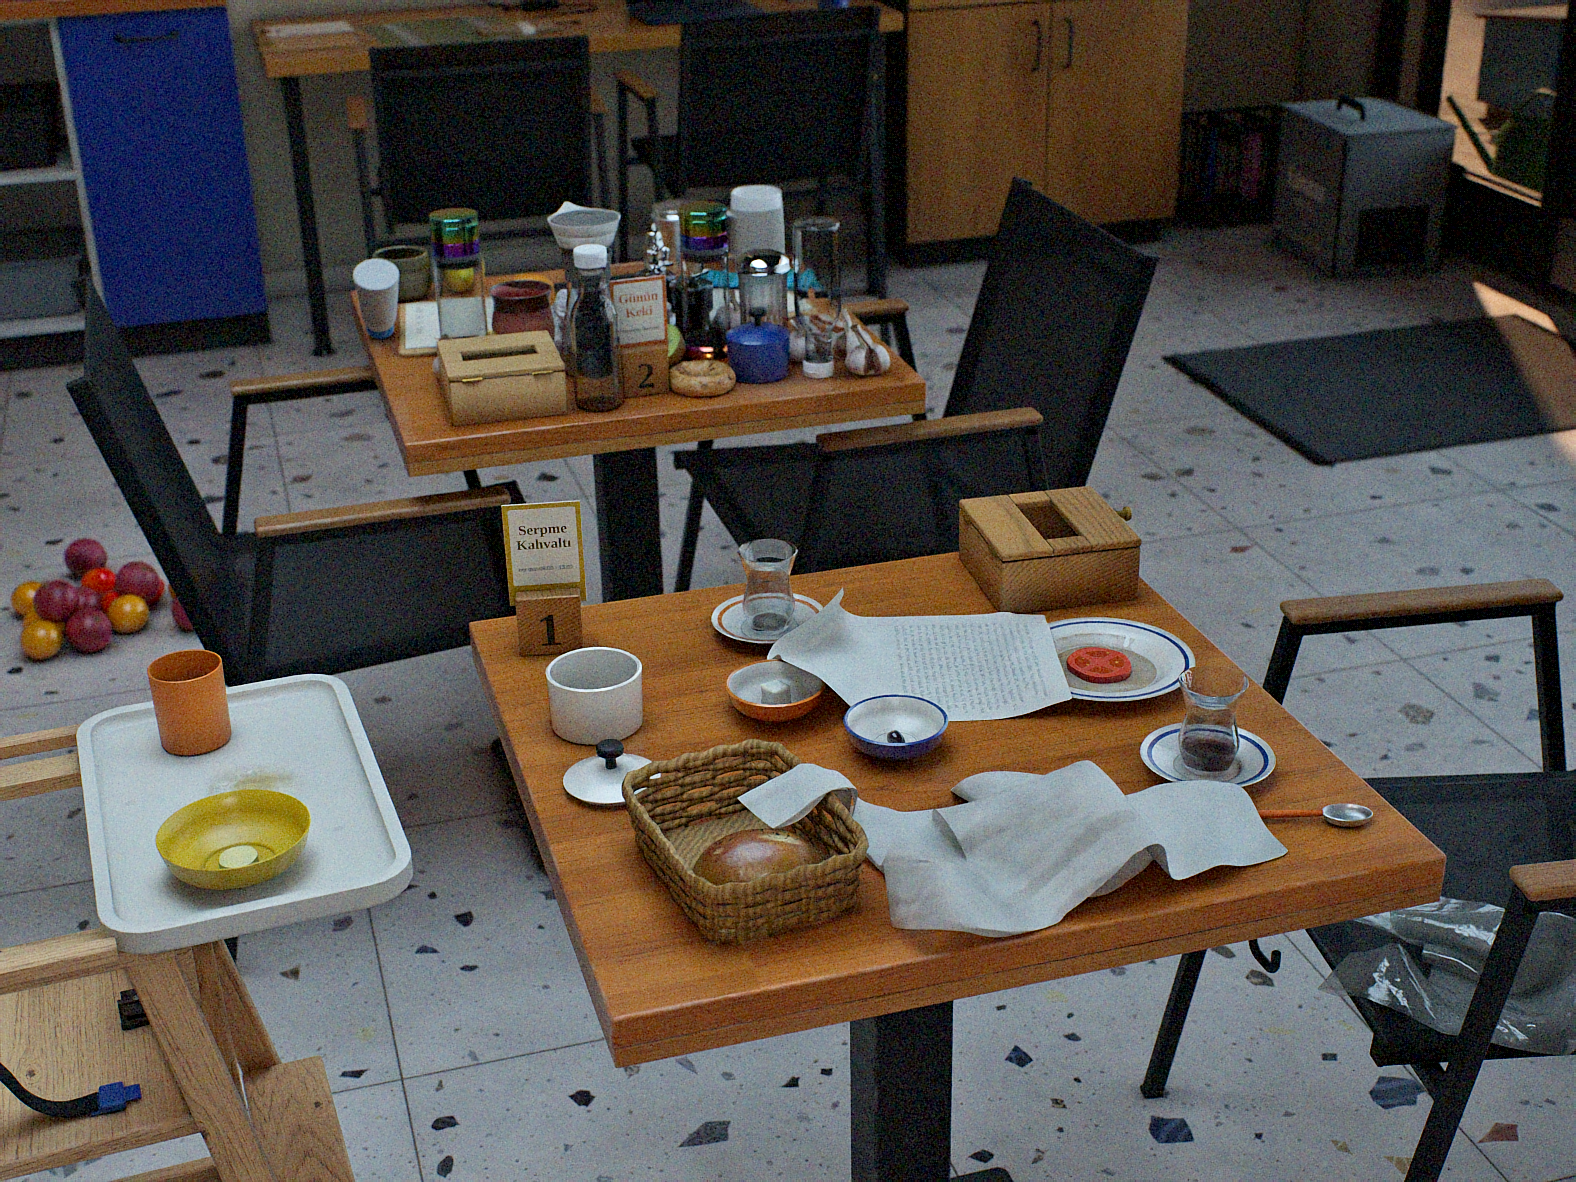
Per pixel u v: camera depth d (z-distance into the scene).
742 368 2.654
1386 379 4.803
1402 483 4.240
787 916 1.550
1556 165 5.277
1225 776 1.724
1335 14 5.997
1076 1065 2.552
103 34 4.775
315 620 2.778
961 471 3.236
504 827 3.090
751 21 4.642
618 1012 1.455
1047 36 5.523
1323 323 5.211
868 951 1.516
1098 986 2.699
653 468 2.927
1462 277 5.547
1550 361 4.894
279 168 5.475
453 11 5.356
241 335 5.216
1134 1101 2.488
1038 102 5.593
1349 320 5.229
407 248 3.045
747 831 1.578
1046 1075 2.536
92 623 3.621
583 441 2.555
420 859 3.014
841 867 1.524
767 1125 2.462
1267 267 5.671
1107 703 1.855
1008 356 3.169
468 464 2.524
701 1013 1.468
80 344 5.109
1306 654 3.551
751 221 3.090
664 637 1.996
